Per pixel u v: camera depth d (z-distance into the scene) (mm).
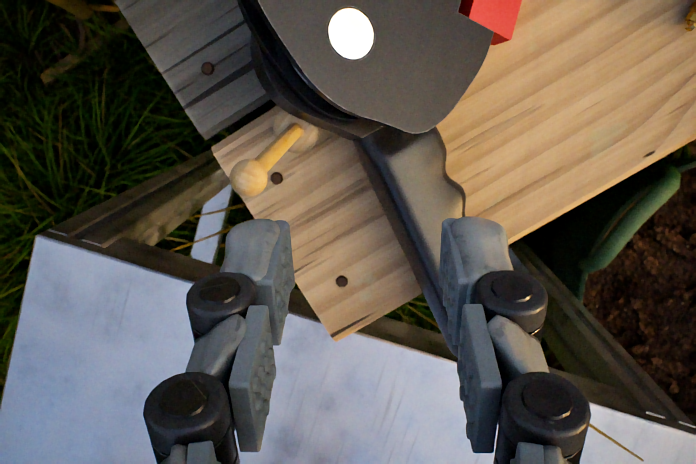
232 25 309
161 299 449
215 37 310
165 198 622
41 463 479
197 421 100
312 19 250
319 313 338
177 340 455
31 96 1087
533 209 323
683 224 886
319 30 251
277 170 323
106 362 461
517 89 310
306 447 470
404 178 288
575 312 700
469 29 279
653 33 304
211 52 312
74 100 1113
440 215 296
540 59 307
